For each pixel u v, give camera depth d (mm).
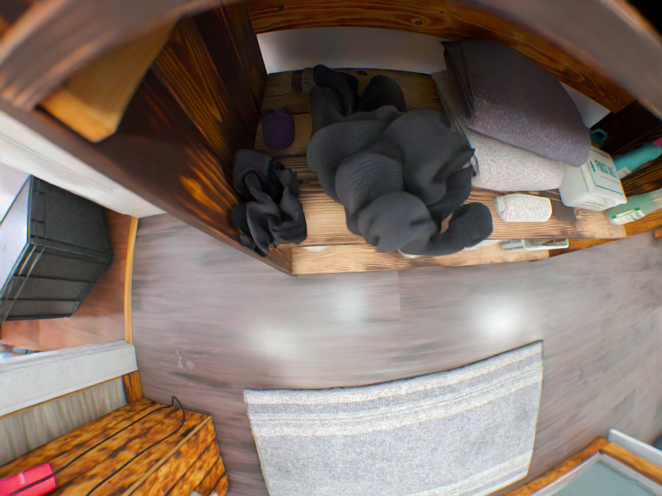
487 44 195
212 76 164
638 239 772
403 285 712
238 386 644
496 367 642
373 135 217
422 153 204
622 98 209
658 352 608
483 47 196
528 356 645
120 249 722
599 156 242
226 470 569
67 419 267
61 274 480
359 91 334
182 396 625
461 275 719
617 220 281
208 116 174
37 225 343
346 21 235
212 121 183
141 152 99
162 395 620
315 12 216
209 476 462
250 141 297
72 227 508
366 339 681
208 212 192
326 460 587
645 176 224
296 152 308
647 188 224
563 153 196
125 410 478
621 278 719
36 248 332
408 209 158
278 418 615
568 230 295
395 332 685
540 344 652
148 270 709
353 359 669
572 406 599
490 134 215
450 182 240
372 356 671
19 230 304
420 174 225
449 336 682
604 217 305
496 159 236
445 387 633
